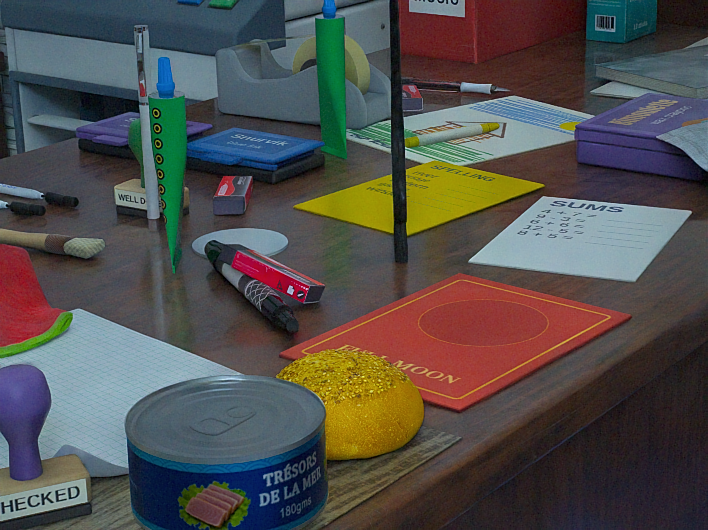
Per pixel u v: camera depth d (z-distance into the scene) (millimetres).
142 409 678
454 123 1303
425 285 934
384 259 982
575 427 798
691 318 889
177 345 854
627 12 1602
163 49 1665
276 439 646
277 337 861
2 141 2375
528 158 1199
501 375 797
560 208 1068
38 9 1763
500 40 1561
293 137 1202
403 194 959
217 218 1073
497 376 796
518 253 980
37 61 1793
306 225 1053
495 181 1130
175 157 949
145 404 683
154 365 823
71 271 975
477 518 774
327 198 1104
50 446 733
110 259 995
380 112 1310
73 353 842
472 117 1321
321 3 1696
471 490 725
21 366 650
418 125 1300
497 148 1223
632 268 948
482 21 1528
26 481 655
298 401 683
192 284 947
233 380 705
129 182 1090
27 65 1805
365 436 699
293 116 1320
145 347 847
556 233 1017
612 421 876
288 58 1668
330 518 660
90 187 1154
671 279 933
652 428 921
